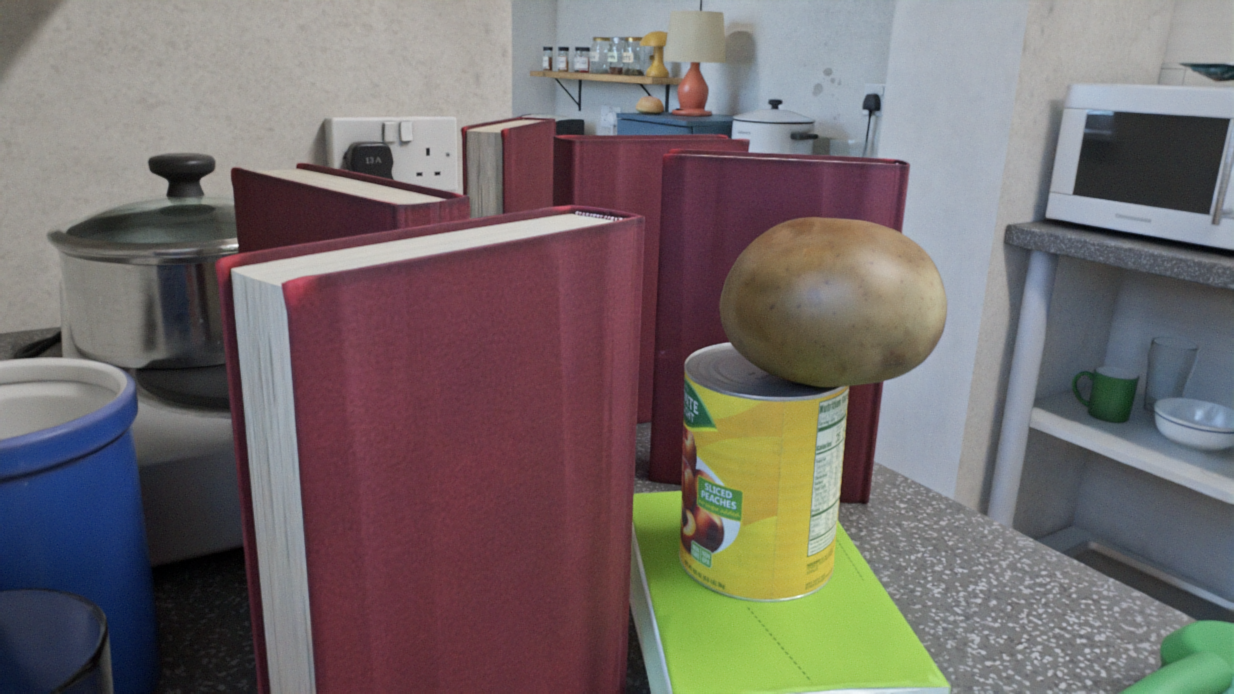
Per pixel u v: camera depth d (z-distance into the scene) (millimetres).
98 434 348
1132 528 2022
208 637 443
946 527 570
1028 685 426
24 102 859
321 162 1017
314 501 245
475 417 284
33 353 795
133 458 381
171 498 477
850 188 541
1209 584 1896
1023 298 1737
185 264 544
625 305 333
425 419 268
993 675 432
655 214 672
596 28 3652
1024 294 1733
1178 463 1620
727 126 2709
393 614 274
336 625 259
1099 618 480
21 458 325
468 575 296
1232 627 407
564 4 3843
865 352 357
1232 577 1855
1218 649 392
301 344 231
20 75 852
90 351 565
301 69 981
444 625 292
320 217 383
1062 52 1663
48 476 336
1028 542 555
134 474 381
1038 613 482
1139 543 2012
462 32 1064
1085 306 1927
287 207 402
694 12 2749
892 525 571
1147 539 1996
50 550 342
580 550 342
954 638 459
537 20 3873
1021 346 1748
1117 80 1776
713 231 563
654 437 610
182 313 551
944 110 1753
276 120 981
